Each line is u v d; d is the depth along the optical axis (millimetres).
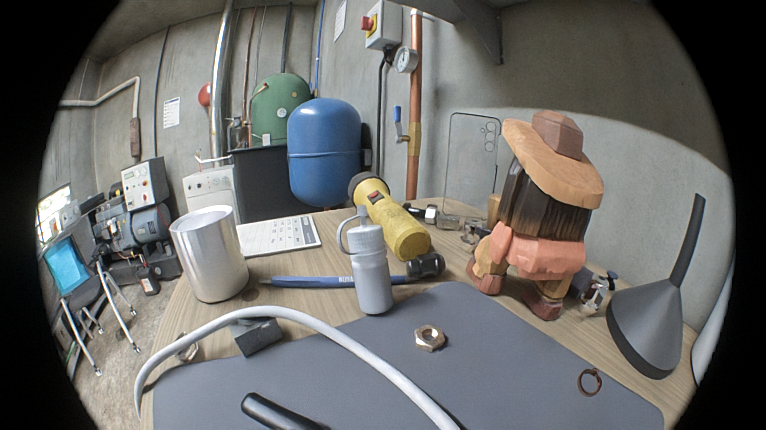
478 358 106
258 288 161
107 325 504
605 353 82
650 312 65
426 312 145
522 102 255
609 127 146
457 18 278
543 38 174
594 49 113
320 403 80
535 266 112
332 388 89
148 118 1047
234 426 55
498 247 127
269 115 1374
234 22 1111
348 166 704
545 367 90
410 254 203
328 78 1177
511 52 234
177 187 1526
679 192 68
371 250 135
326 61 1188
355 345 108
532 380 84
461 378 95
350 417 75
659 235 104
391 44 481
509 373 92
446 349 115
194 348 88
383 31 434
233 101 1541
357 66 758
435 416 69
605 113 144
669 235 88
